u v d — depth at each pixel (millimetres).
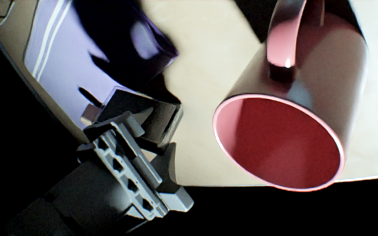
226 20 271
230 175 415
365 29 220
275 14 159
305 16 210
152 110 348
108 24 342
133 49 344
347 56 195
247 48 278
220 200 1478
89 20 354
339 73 181
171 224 1360
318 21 207
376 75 236
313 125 241
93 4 334
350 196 1521
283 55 158
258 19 256
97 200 222
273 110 249
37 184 1685
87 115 435
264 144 227
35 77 533
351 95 180
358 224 1645
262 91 163
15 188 1566
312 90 163
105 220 223
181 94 358
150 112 338
